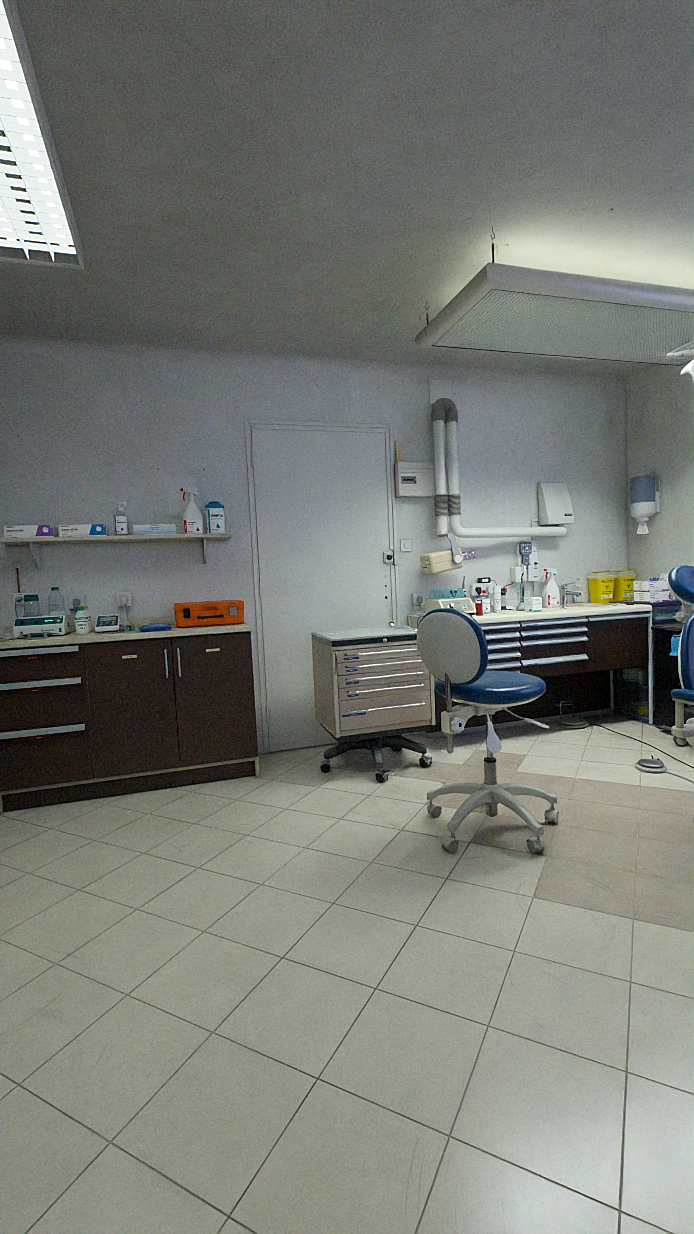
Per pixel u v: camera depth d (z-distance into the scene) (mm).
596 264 2596
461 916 1811
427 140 1805
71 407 3175
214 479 3423
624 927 1718
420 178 1977
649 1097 1168
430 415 3807
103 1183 1049
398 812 2626
